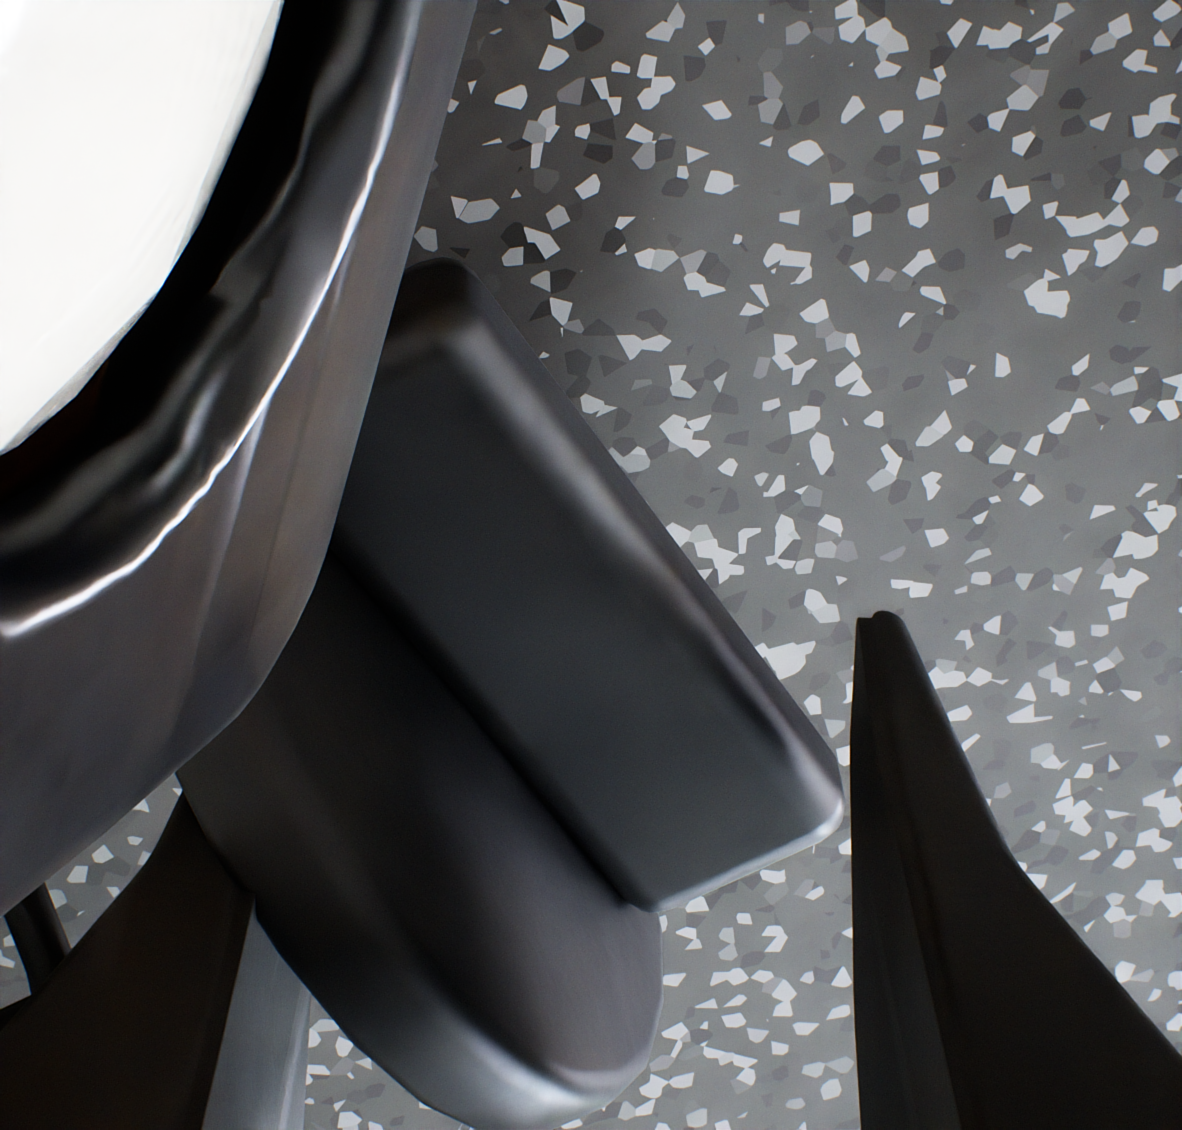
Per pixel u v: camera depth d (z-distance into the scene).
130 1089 0.181
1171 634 0.281
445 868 0.207
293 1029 0.215
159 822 0.273
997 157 0.251
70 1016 0.186
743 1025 0.299
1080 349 0.263
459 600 0.215
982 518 0.270
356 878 0.196
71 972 0.189
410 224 0.080
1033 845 0.292
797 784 0.228
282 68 0.083
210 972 0.190
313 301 0.074
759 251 0.252
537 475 0.209
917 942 0.194
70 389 0.071
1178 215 0.257
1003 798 0.288
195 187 0.071
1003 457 0.267
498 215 0.246
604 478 0.213
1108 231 0.257
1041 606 0.277
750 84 0.244
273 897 0.196
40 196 0.064
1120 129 0.251
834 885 0.291
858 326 0.258
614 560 0.214
